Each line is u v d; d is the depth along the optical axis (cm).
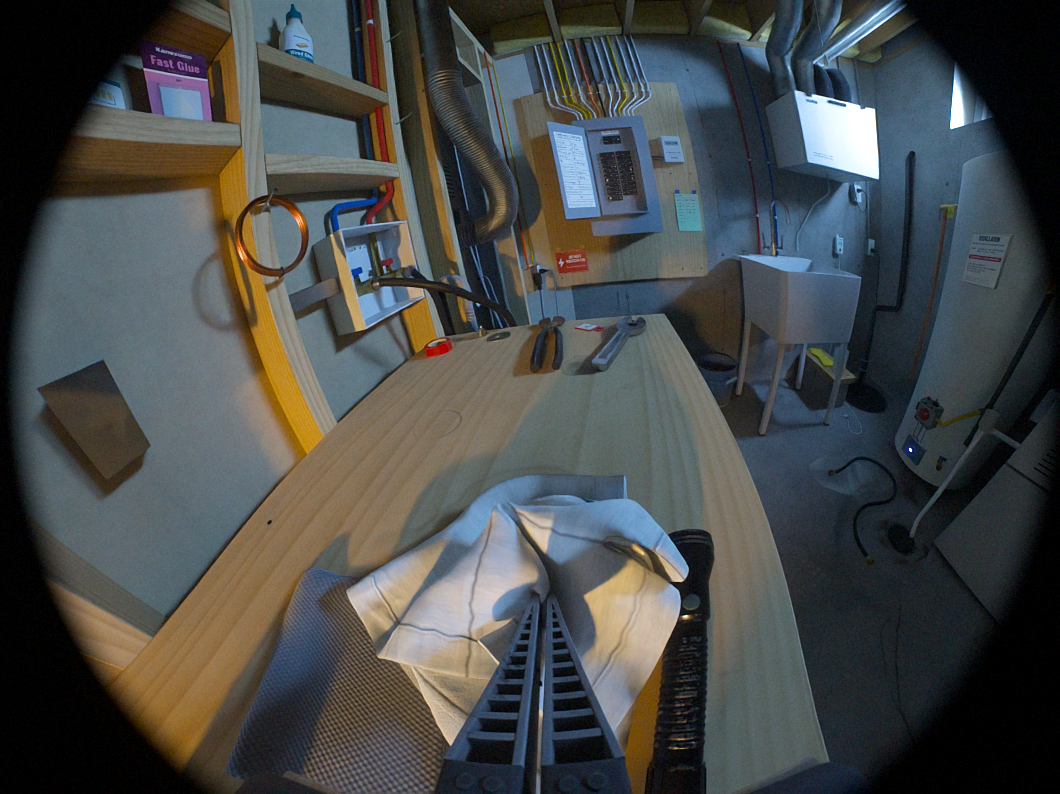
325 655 11.0
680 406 30.9
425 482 27.4
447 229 80.1
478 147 69.4
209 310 24.6
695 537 14.1
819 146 74.1
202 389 23.9
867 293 122.9
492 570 14.0
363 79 40.5
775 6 38.1
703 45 80.9
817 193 107.8
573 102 119.7
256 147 20.6
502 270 148.3
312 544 20.6
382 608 14.3
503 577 13.8
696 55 86.4
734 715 6.2
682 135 117.7
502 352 54.2
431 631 11.5
